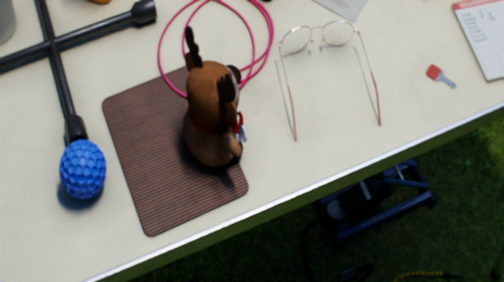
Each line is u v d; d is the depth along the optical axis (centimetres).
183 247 108.6
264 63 125.2
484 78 123.9
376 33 128.8
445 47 127.3
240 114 109.9
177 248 108.1
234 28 129.1
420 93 122.2
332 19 130.3
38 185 112.9
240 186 112.6
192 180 113.1
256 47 126.9
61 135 117.6
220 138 109.3
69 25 129.4
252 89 122.4
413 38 128.3
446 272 186.9
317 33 128.6
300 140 117.3
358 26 129.6
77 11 131.1
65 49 126.6
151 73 124.0
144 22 128.4
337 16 130.7
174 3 132.0
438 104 121.1
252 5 131.9
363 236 193.5
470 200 199.0
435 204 198.4
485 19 129.8
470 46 127.1
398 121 119.3
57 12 130.9
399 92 122.3
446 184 201.5
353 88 122.6
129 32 128.5
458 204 198.4
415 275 187.5
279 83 123.0
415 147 117.6
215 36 128.1
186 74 123.4
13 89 122.2
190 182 112.9
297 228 194.6
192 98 106.2
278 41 127.7
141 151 115.7
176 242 108.1
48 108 120.2
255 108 120.4
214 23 129.7
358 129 118.5
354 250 191.4
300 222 195.5
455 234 193.8
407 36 128.5
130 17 127.5
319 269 188.7
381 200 192.9
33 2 132.2
